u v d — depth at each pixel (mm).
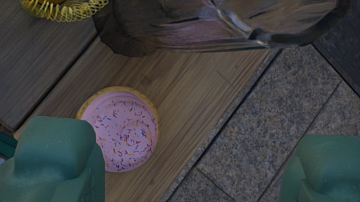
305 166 105
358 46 1440
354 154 103
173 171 400
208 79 408
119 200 383
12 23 347
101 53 373
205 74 407
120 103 331
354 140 107
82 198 97
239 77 420
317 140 106
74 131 102
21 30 350
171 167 399
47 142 99
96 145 108
